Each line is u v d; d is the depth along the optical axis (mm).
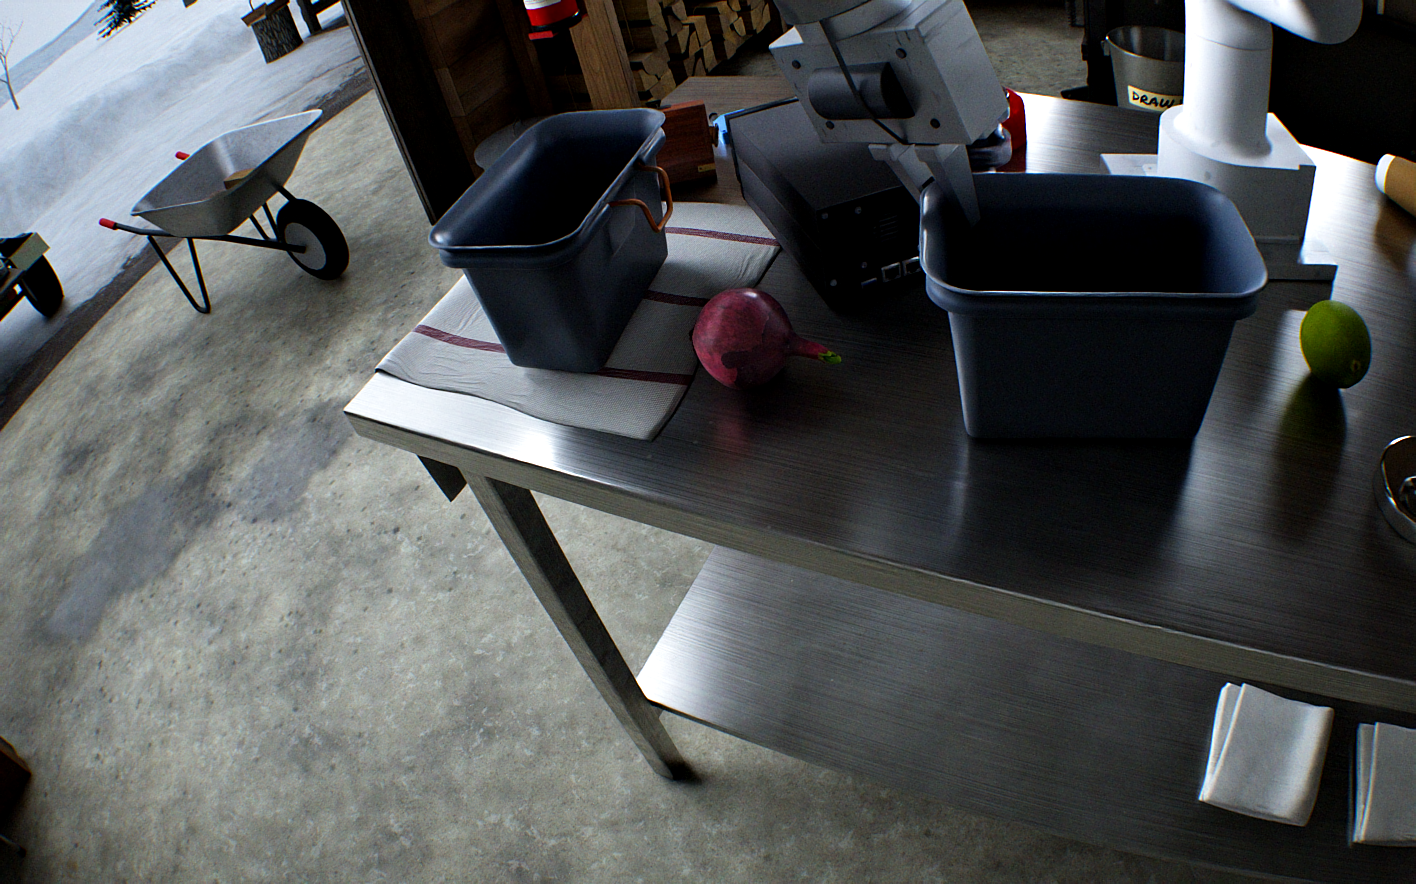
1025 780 983
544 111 2800
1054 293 424
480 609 1644
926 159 480
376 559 1796
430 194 2734
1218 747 916
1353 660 370
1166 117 634
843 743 1081
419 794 1371
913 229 645
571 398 661
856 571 523
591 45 2395
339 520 1910
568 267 588
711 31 2987
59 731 1589
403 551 1796
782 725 1119
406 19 2347
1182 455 503
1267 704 926
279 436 2208
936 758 1036
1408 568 394
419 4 2276
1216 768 892
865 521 525
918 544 504
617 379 666
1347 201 657
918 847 1155
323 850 1308
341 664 1607
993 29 3256
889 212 630
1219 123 568
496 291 620
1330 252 609
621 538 1701
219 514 2031
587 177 736
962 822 1166
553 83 2808
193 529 2014
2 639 1878
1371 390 495
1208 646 415
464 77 2510
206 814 1385
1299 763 848
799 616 1236
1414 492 409
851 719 1104
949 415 571
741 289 600
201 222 2476
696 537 583
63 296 3721
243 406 2369
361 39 2286
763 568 1309
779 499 551
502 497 821
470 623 1624
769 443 587
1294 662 387
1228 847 832
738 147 754
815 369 630
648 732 1199
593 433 630
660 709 1238
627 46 2719
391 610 1685
